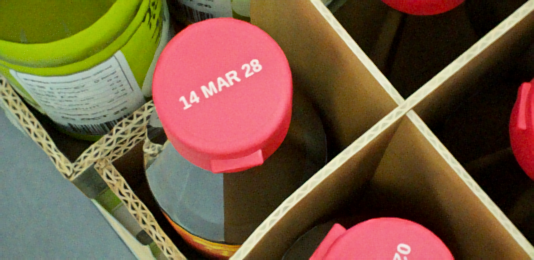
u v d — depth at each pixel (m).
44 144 0.446
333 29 0.303
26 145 1.080
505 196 0.343
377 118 0.328
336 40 0.308
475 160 0.351
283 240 0.368
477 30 0.367
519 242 0.294
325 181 0.299
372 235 0.287
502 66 0.385
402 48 0.351
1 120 1.084
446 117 0.401
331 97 0.363
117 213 0.576
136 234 0.660
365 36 0.354
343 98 0.349
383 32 0.346
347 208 0.444
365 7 0.344
